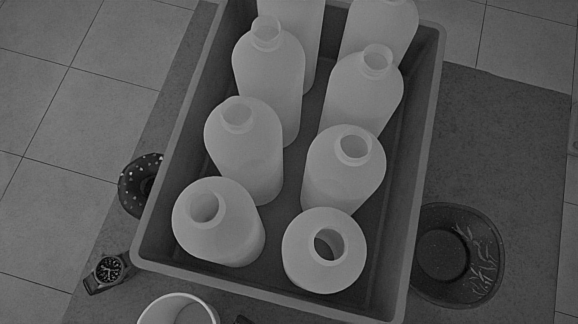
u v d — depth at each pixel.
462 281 0.537
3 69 1.591
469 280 0.534
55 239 1.399
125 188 0.550
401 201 0.507
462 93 0.645
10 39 1.632
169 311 0.495
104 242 0.563
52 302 1.338
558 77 1.638
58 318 1.323
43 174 1.467
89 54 1.620
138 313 0.536
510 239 0.577
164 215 0.487
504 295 0.554
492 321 0.543
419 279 0.525
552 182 0.604
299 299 0.425
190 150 0.526
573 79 1.637
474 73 0.657
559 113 0.639
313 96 0.633
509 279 0.560
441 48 0.519
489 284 0.518
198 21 0.675
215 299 0.543
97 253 0.558
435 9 1.724
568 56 1.669
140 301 0.541
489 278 0.522
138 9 1.689
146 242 0.451
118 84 1.583
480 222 0.541
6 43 1.626
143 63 1.613
